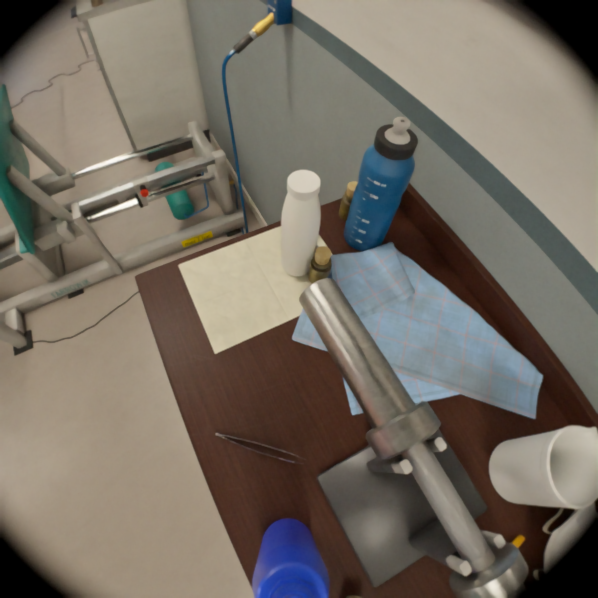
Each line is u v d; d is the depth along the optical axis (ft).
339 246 1.925
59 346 4.603
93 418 4.154
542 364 1.504
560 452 1.230
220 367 1.568
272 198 4.603
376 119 1.988
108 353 4.585
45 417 4.119
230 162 6.052
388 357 1.605
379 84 1.824
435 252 1.924
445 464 1.349
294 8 2.199
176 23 4.606
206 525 3.634
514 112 1.197
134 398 4.305
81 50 9.093
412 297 1.764
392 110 1.828
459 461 1.363
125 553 3.431
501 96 1.215
